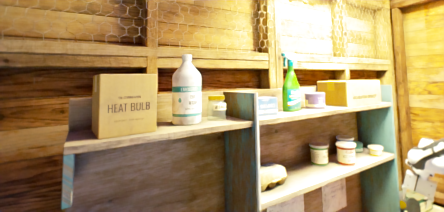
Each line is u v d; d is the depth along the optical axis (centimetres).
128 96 68.5
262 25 122.0
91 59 81.8
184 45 109.0
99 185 78.6
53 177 80.8
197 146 97.6
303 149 129.5
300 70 148.2
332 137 143.1
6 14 77.5
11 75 77.2
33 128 79.0
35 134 79.1
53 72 83.0
